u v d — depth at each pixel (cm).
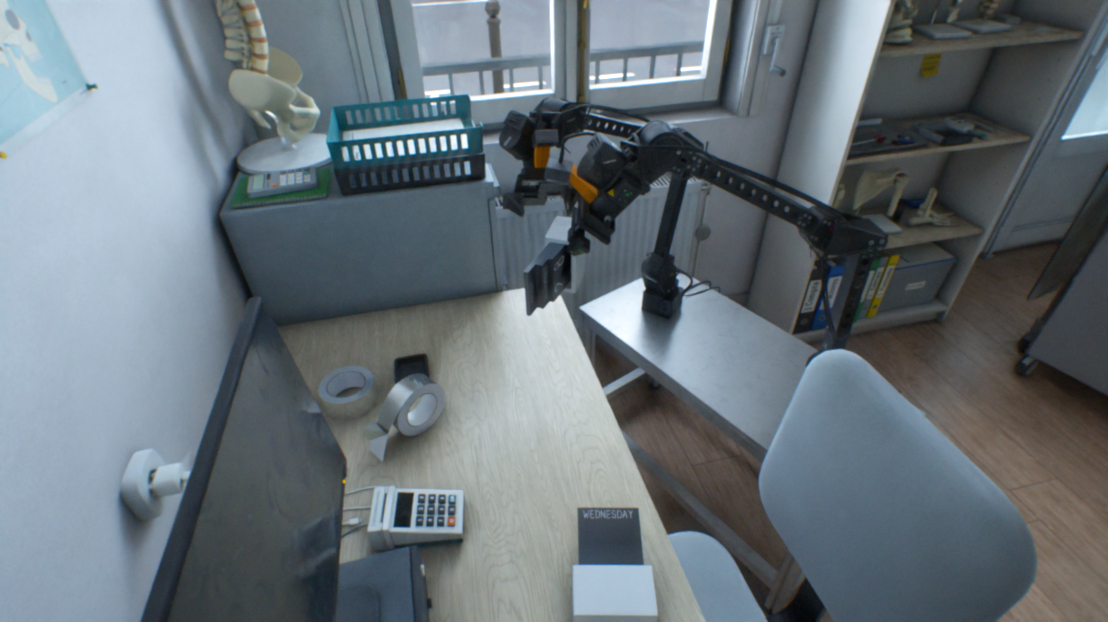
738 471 196.6
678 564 93.8
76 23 86.8
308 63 167.3
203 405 107.8
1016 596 71.0
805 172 210.7
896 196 224.5
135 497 79.2
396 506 97.4
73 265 76.5
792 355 159.3
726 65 210.6
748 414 142.4
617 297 182.8
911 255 243.5
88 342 76.9
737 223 239.4
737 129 213.2
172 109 116.0
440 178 135.3
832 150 195.1
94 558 71.2
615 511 94.2
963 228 230.7
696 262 236.0
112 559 74.6
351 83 173.1
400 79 183.2
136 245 93.3
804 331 240.6
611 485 106.1
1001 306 266.1
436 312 149.5
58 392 69.7
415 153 130.3
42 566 62.8
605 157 91.4
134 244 92.7
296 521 65.1
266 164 144.4
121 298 86.5
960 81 219.6
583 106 111.2
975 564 73.6
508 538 98.1
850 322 121.9
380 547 96.0
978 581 73.6
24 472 62.4
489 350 137.0
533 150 112.1
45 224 72.3
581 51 190.2
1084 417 212.3
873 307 243.6
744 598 117.7
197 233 118.0
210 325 116.9
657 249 163.5
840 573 96.2
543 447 113.5
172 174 111.0
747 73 199.8
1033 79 202.9
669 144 89.9
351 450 114.0
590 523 93.0
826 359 97.1
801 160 211.8
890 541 85.3
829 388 95.8
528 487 106.2
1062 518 180.1
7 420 61.3
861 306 239.6
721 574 121.5
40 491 64.2
